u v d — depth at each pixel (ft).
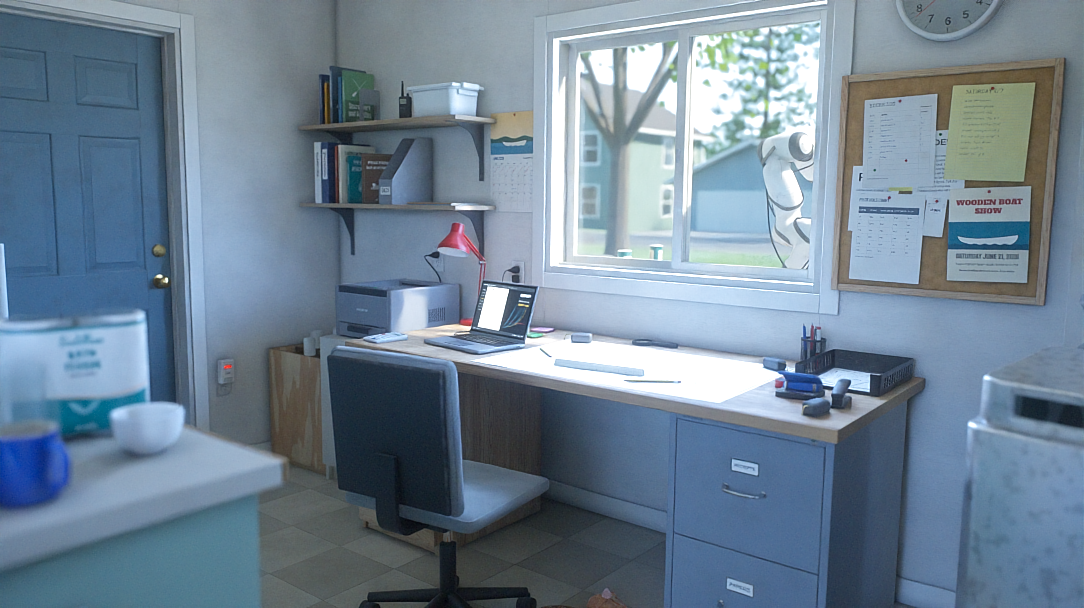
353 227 14.282
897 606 8.941
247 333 13.317
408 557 10.030
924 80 8.398
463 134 12.508
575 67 11.541
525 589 8.681
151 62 12.115
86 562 3.553
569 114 11.675
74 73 11.321
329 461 12.579
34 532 3.302
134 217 12.119
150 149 12.210
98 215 11.721
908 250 8.608
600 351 9.999
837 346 9.244
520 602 8.687
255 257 13.315
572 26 11.049
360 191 13.402
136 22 11.562
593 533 10.810
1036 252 7.916
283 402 13.453
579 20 10.970
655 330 10.702
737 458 7.382
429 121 11.864
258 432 13.627
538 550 10.269
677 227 10.619
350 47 13.950
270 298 13.592
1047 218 7.813
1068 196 7.762
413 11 12.943
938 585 8.794
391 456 7.348
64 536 3.392
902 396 8.052
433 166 12.966
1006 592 5.230
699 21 10.106
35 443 3.495
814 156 9.354
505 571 9.681
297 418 13.247
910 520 8.916
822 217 9.223
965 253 8.275
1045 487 5.008
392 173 12.721
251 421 13.509
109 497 3.647
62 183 11.318
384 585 9.300
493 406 10.628
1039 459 5.024
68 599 3.508
